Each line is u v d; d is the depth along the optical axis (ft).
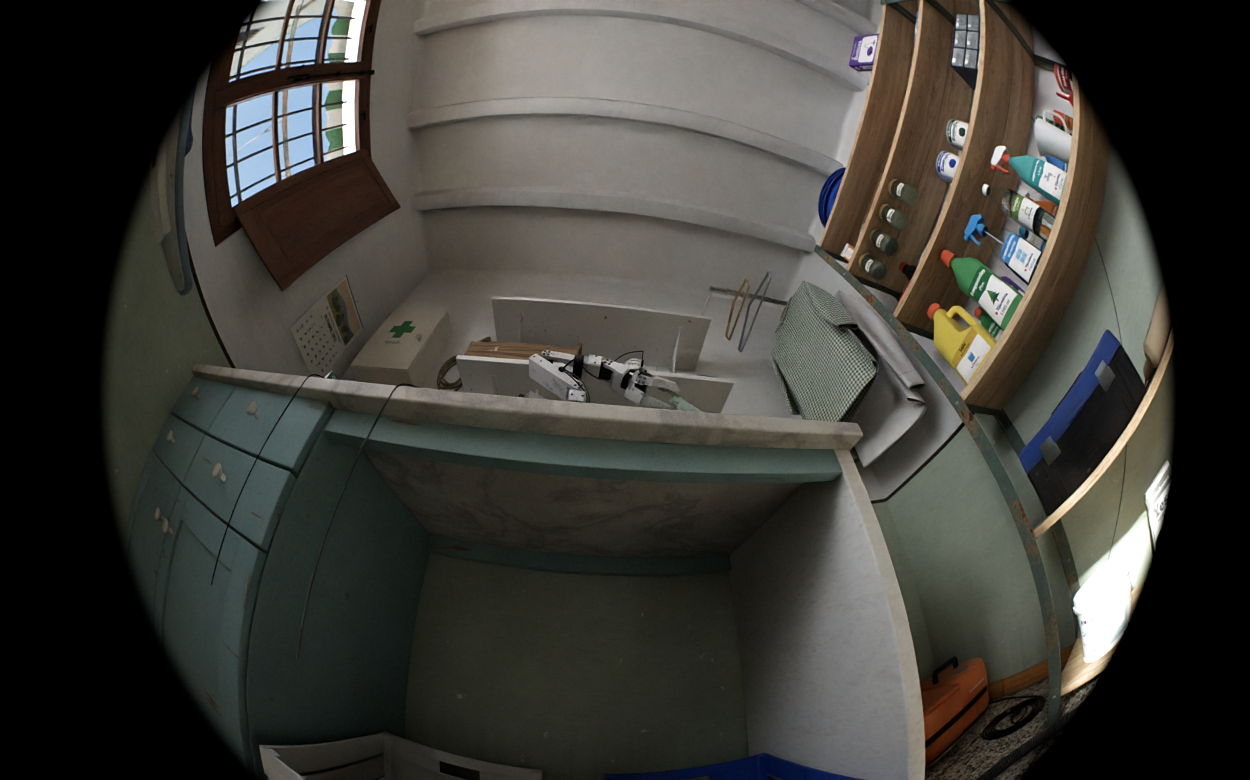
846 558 1.462
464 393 1.467
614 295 6.404
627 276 6.780
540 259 6.395
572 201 5.299
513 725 1.659
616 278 6.797
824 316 3.540
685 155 5.006
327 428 1.286
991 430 2.180
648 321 4.444
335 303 3.436
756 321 6.599
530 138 4.624
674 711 1.946
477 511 2.193
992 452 1.510
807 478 1.641
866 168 3.120
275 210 1.662
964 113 1.571
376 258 4.261
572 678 2.073
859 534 1.409
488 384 3.437
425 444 1.377
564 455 1.482
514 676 1.985
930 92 1.589
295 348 2.729
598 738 1.705
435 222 5.516
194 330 0.981
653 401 2.324
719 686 2.128
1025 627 0.968
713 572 2.861
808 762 1.005
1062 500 0.802
